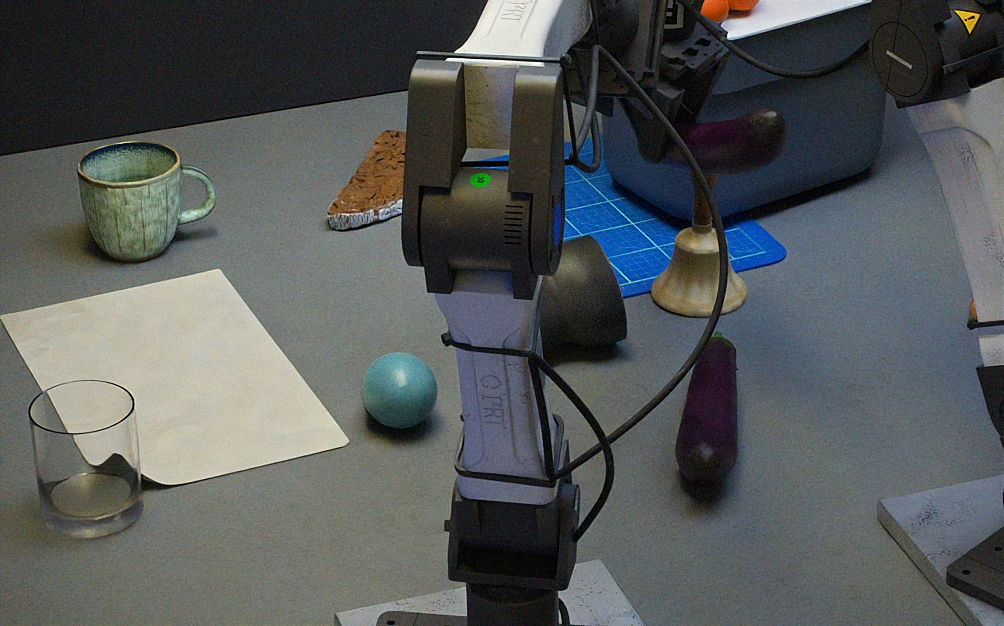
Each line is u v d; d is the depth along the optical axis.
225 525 2.221
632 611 2.080
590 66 1.934
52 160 2.790
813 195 2.686
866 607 2.105
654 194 2.621
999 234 2.057
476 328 1.835
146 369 2.431
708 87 2.342
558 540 1.972
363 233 2.640
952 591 2.093
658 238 2.613
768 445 2.304
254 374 2.419
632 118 2.328
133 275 2.580
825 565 2.154
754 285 2.537
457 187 1.783
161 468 2.293
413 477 2.275
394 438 2.327
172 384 2.408
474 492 1.947
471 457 1.926
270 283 2.561
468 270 1.826
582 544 2.187
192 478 2.277
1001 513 2.179
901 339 2.448
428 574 2.157
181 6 2.794
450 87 1.772
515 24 1.839
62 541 2.206
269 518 2.228
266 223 2.662
